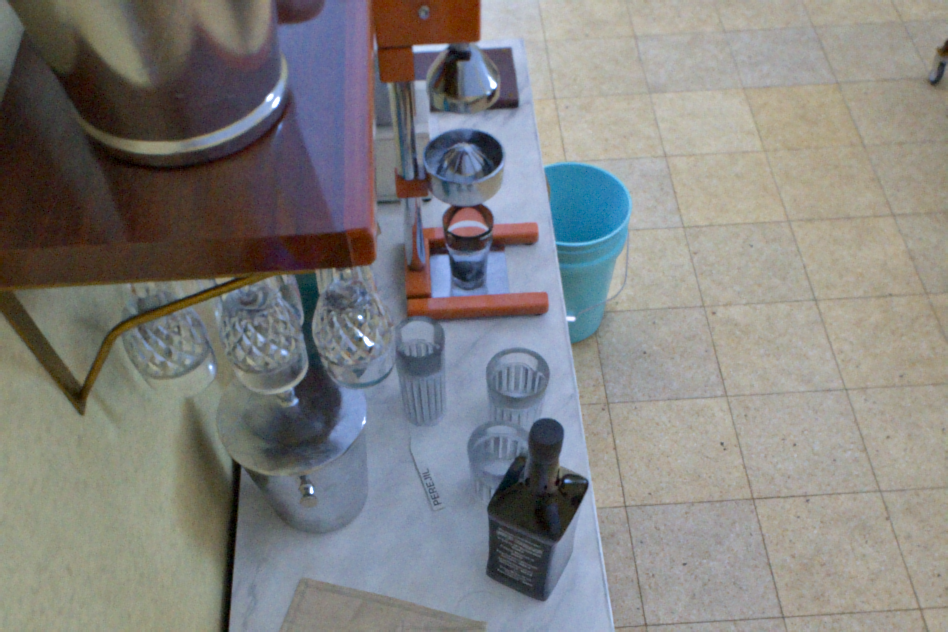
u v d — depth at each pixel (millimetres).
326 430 794
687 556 1884
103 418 630
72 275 466
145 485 708
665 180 2455
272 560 931
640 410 2073
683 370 2129
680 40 2765
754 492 1958
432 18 783
